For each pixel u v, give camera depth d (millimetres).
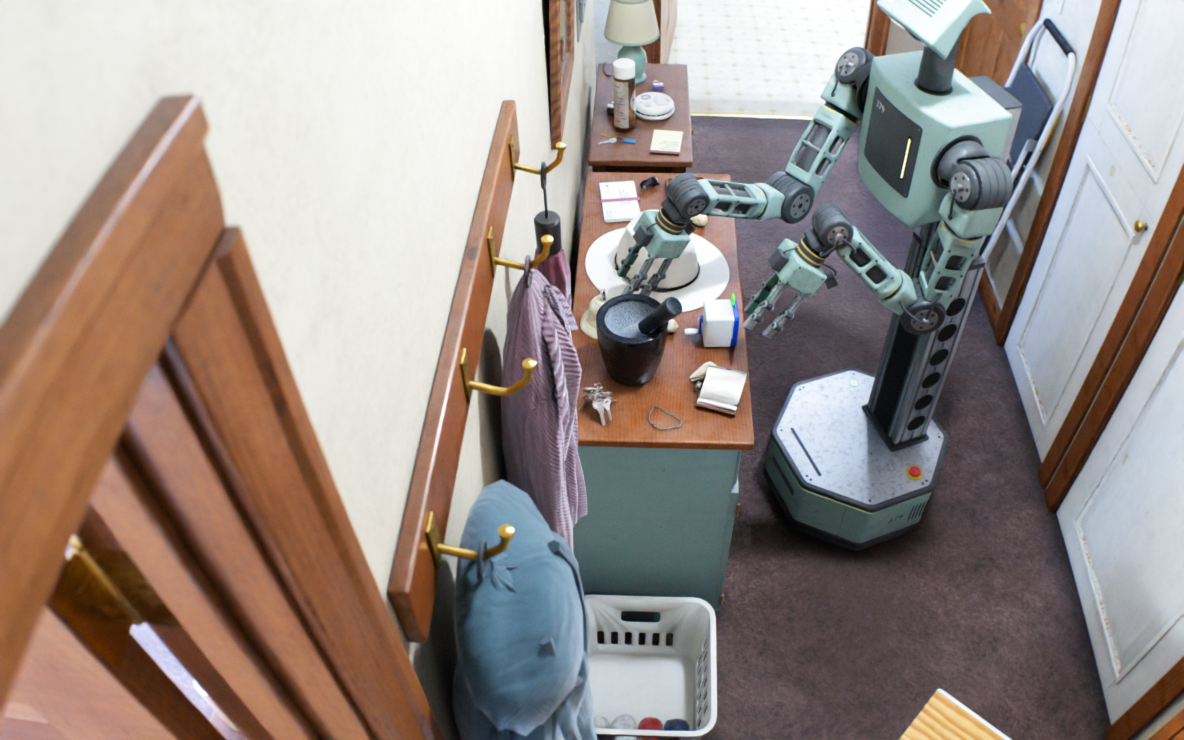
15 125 257
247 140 438
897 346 2360
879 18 3723
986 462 2788
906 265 2216
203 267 380
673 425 1887
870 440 2542
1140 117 2097
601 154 2612
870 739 2203
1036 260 2822
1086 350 2454
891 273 1798
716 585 2299
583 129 2728
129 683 538
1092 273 2416
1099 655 2260
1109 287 2299
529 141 1512
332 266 577
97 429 294
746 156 3982
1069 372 2557
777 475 2617
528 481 1221
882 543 2609
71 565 480
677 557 2204
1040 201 2735
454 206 942
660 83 2839
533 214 1593
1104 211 2330
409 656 787
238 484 429
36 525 258
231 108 417
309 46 513
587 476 1985
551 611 830
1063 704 2214
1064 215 2596
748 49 4688
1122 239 2233
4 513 242
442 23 848
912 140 1724
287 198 496
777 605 2491
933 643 2376
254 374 430
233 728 1469
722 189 1899
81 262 276
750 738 2230
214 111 399
